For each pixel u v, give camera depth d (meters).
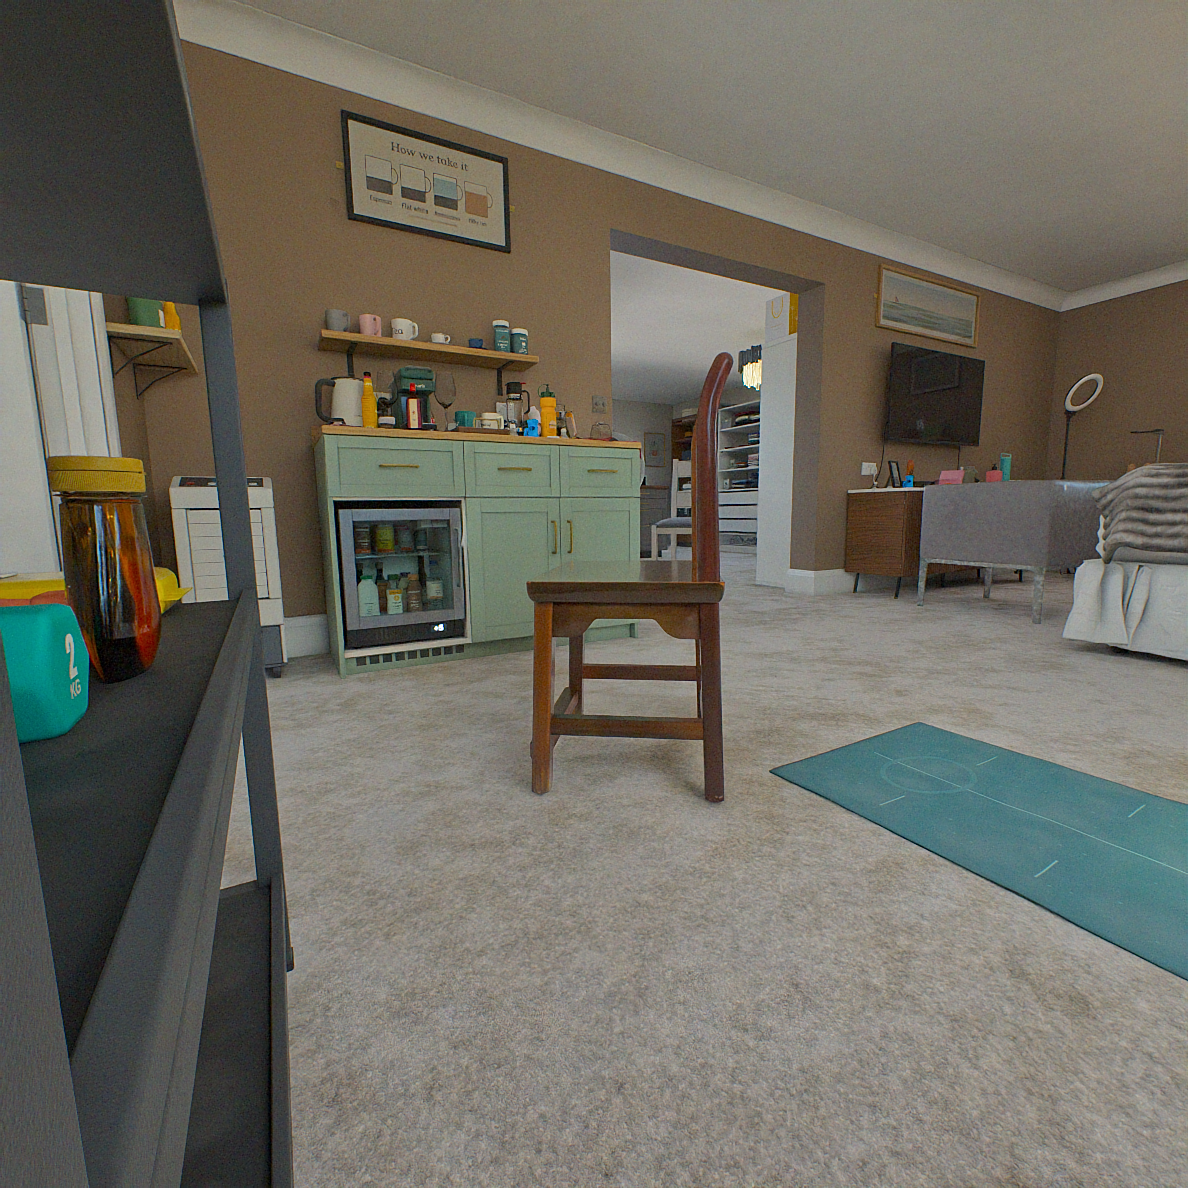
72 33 0.290
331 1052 0.657
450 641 2.325
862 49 2.324
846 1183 0.524
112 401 1.622
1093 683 1.978
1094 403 5.010
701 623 1.157
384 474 2.121
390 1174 0.535
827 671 2.163
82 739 0.263
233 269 2.244
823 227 3.668
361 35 2.226
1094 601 2.275
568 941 0.822
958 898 0.902
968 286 4.487
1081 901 0.883
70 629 0.279
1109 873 0.953
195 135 0.390
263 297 2.301
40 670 0.250
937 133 2.853
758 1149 0.552
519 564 2.415
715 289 4.843
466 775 1.345
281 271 2.320
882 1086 0.611
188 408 2.226
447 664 2.330
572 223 2.885
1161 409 4.640
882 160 3.070
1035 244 4.081
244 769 1.391
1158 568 2.171
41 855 0.173
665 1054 0.650
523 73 2.429
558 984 0.748
